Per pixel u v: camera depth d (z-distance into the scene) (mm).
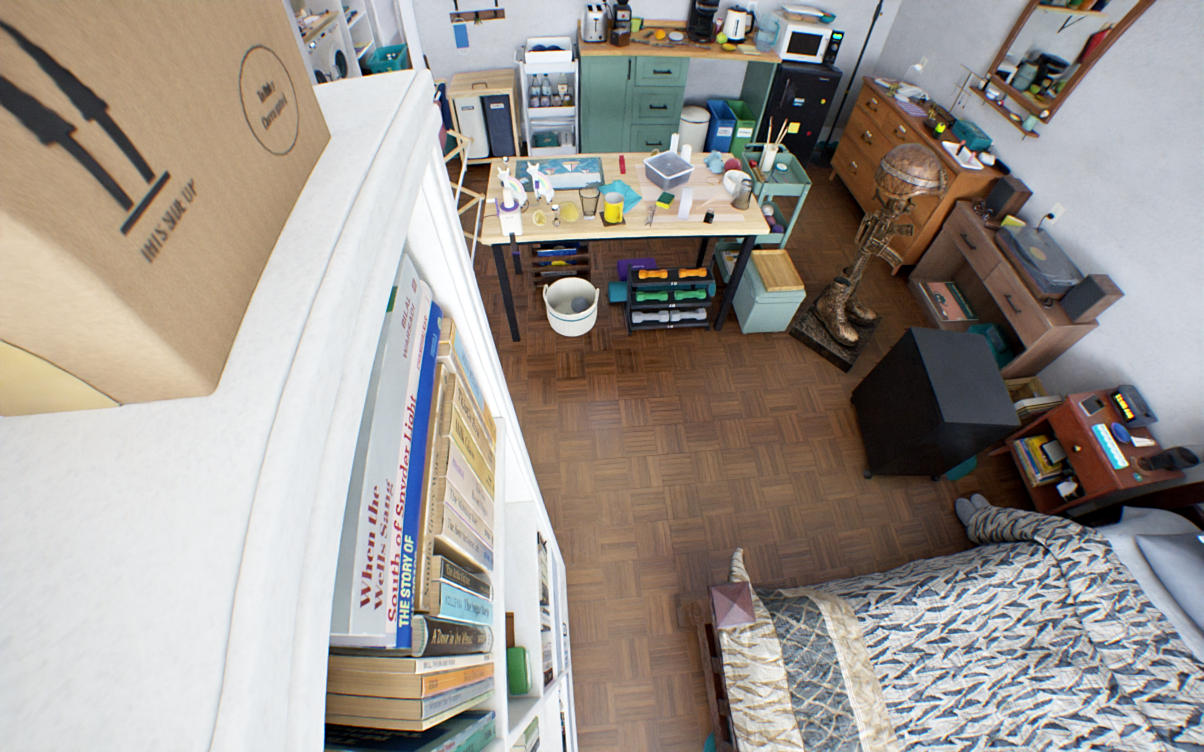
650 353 2355
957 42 2273
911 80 2756
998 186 1998
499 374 494
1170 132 1359
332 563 120
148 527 89
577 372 2277
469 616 321
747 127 3112
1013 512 1397
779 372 2311
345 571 167
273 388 115
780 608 1150
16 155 59
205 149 106
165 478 97
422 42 2765
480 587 366
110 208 75
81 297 73
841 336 2301
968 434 1553
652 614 1658
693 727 1427
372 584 179
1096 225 1659
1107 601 1009
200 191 106
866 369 2338
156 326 90
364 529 181
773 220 2342
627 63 2639
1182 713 867
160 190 90
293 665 95
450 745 229
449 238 304
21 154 60
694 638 1609
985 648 1028
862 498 1931
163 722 67
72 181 67
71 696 69
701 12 2538
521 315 2476
